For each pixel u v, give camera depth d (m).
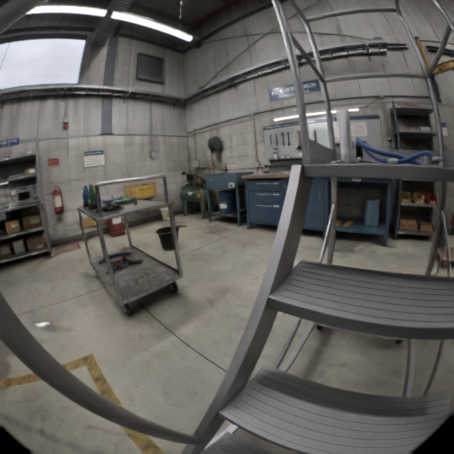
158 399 0.572
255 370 0.760
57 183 2.735
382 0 1.090
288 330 1.026
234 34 3.388
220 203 3.865
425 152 0.279
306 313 0.292
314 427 0.169
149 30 3.598
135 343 0.957
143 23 1.849
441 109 1.274
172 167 4.739
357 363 0.615
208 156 4.625
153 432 0.135
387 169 0.310
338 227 2.338
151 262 1.767
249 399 0.286
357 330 0.226
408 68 1.466
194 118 4.718
